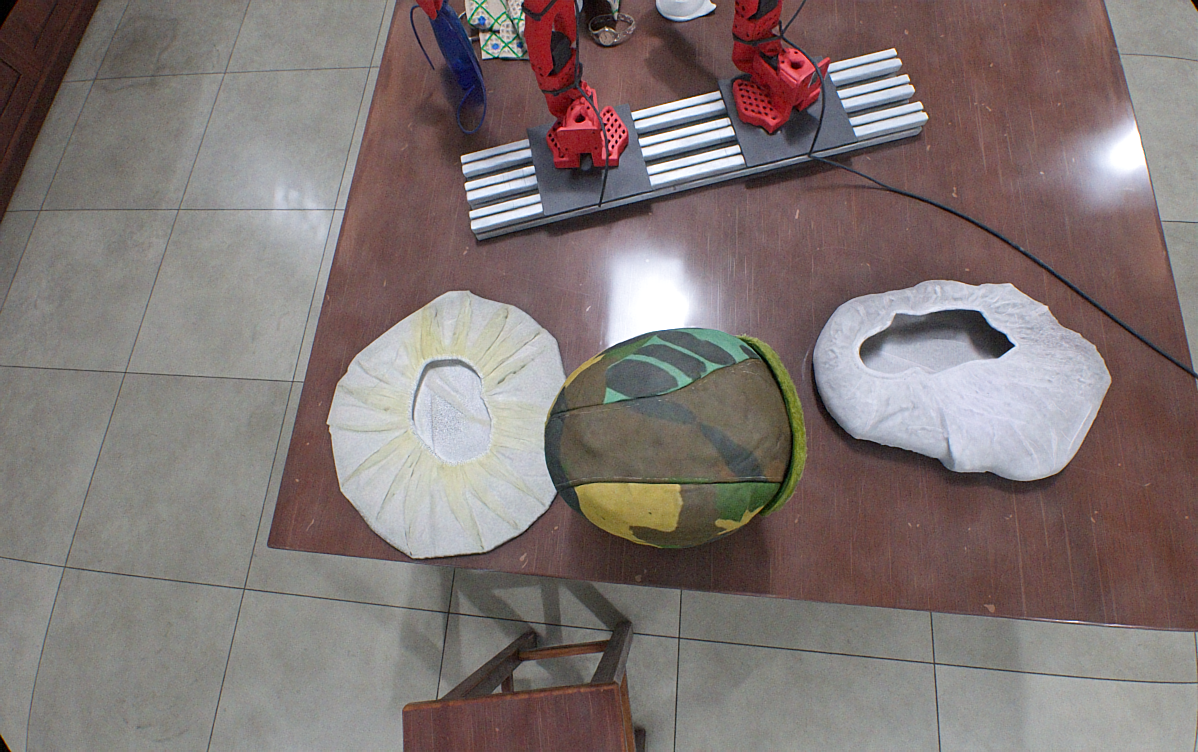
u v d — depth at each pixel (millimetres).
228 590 1452
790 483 390
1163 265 628
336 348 717
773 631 1283
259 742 1338
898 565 573
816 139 641
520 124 784
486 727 735
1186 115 1527
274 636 1405
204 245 1776
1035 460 546
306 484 670
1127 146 674
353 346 715
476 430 664
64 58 2078
